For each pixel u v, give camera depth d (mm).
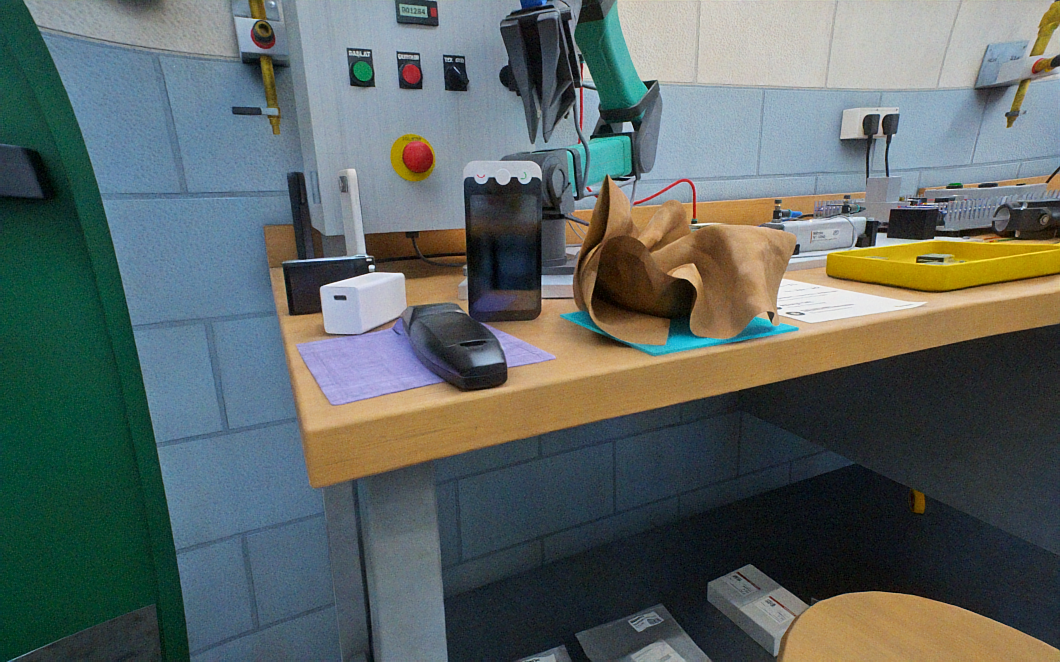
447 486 1221
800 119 1423
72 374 1037
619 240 470
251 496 1055
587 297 481
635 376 424
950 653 583
